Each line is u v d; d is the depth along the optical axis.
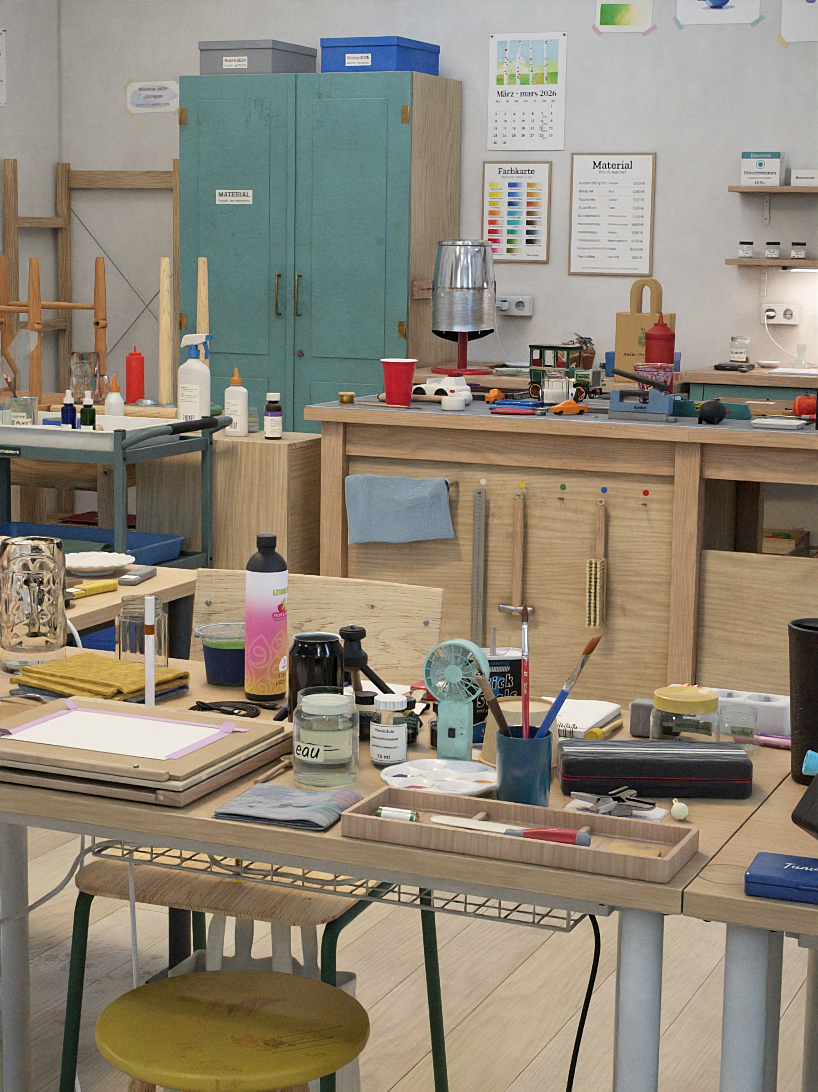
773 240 6.914
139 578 3.312
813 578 4.587
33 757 2.082
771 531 6.881
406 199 6.912
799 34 6.782
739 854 1.905
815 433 4.474
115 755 2.101
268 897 2.625
